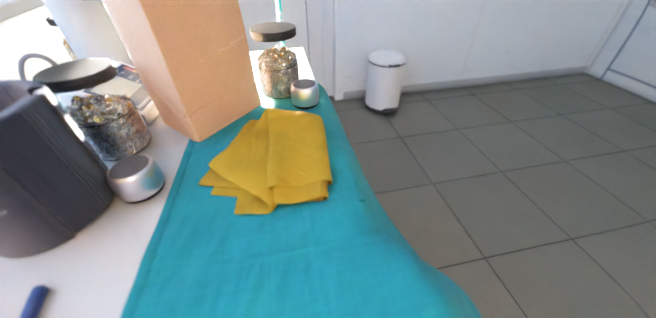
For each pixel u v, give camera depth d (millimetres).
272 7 1622
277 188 288
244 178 302
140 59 331
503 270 960
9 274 236
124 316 206
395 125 1716
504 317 843
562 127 1669
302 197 284
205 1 319
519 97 1990
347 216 274
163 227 270
